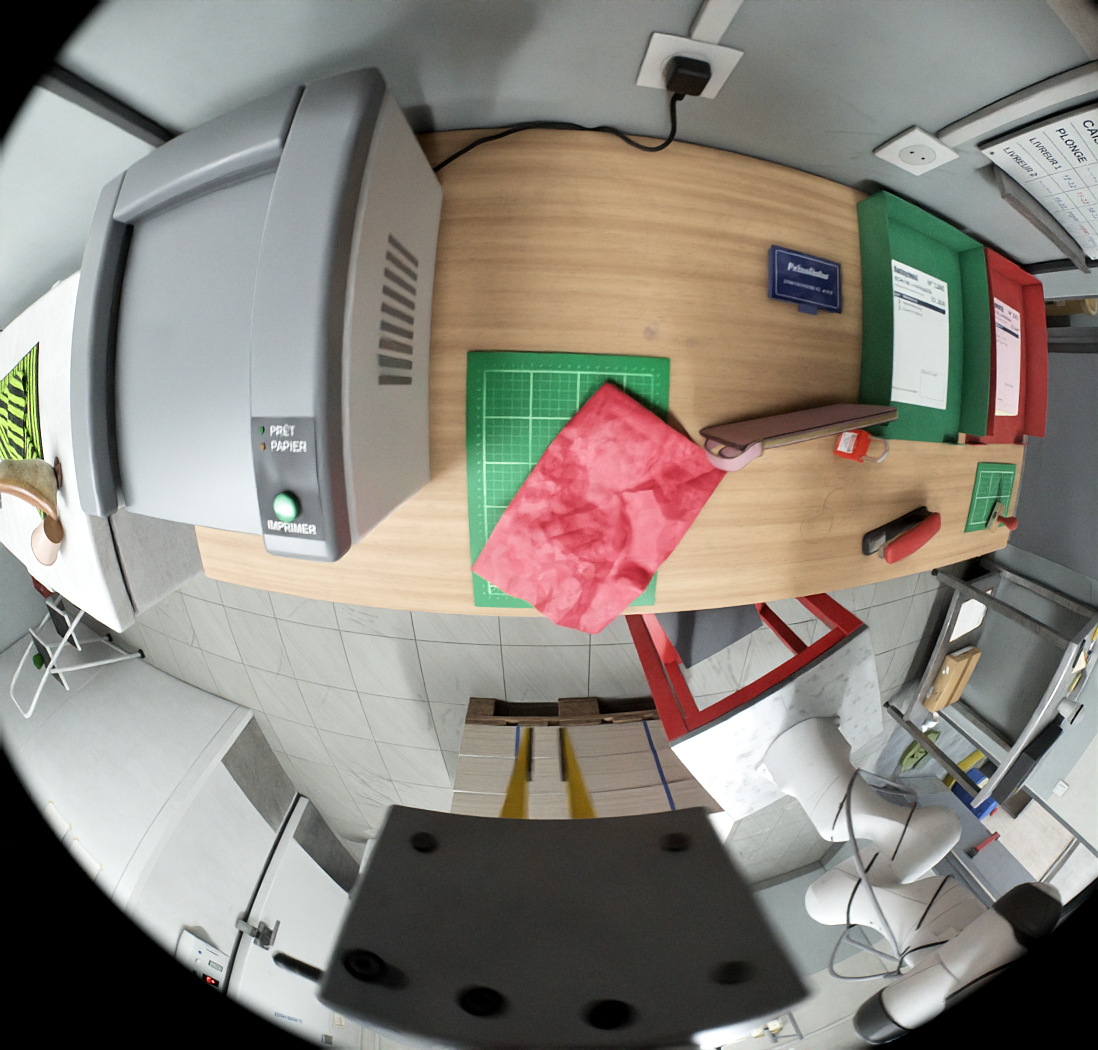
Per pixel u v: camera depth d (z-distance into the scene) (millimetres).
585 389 449
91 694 619
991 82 144
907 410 503
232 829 697
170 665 1140
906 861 232
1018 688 1059
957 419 521
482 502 453
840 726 587
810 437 358
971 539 569
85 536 285
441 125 379
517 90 327
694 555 494
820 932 1162
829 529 514
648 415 439
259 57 166
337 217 190
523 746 139
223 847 570
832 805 399
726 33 223
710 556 497
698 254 444
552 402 446
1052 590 1012
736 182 435
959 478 541
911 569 551
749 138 396
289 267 187
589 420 441
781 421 420
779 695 558
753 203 441
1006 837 1104
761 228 447
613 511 464
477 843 64
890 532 523
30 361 209
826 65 231
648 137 416
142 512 220
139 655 1067
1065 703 665
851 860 295
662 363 454
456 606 469
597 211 424
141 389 207
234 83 183
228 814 733
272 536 207
